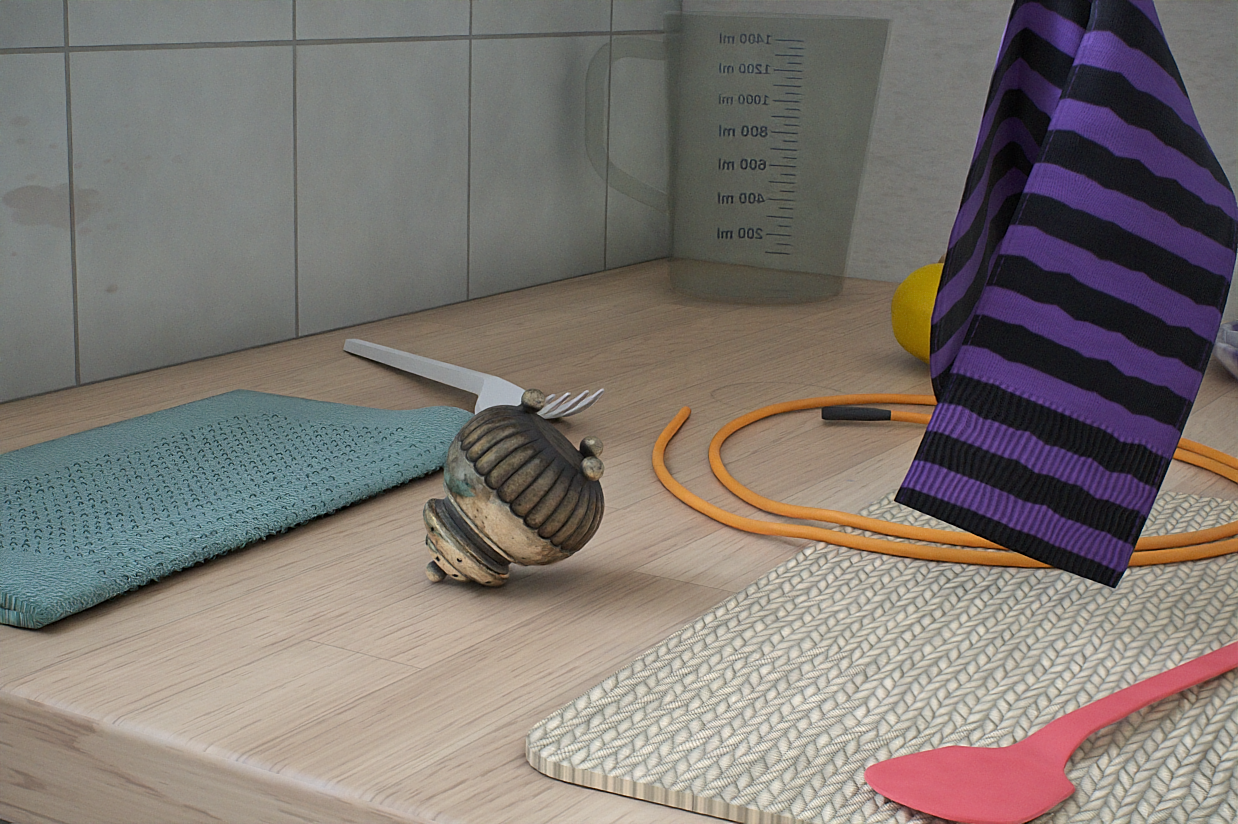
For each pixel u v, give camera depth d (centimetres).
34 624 57.2
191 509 66.8
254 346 99.1
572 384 92.9
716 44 130.1
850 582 62.7
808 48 126.7
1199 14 113.6
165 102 91.4
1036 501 59.2
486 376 87.4
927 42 122.5
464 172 112.3
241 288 97.6
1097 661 56.1
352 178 103.8
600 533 68.9
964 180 122.8
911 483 59.0
